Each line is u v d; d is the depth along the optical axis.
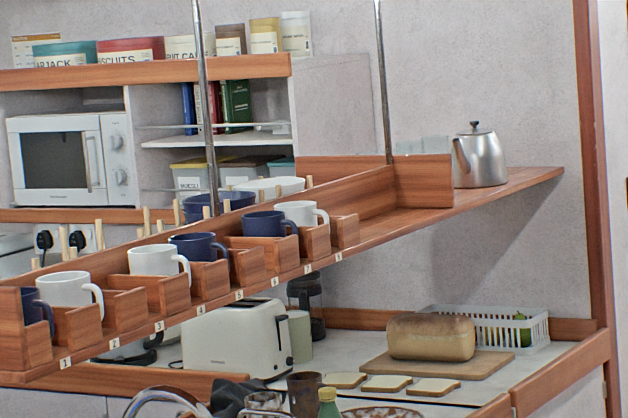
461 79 3.892
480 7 3.830
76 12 4.527
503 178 3.513
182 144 3.938
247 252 2.541
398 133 4.017
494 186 3.501
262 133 3.989
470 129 3.528
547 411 3.493
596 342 3.706
